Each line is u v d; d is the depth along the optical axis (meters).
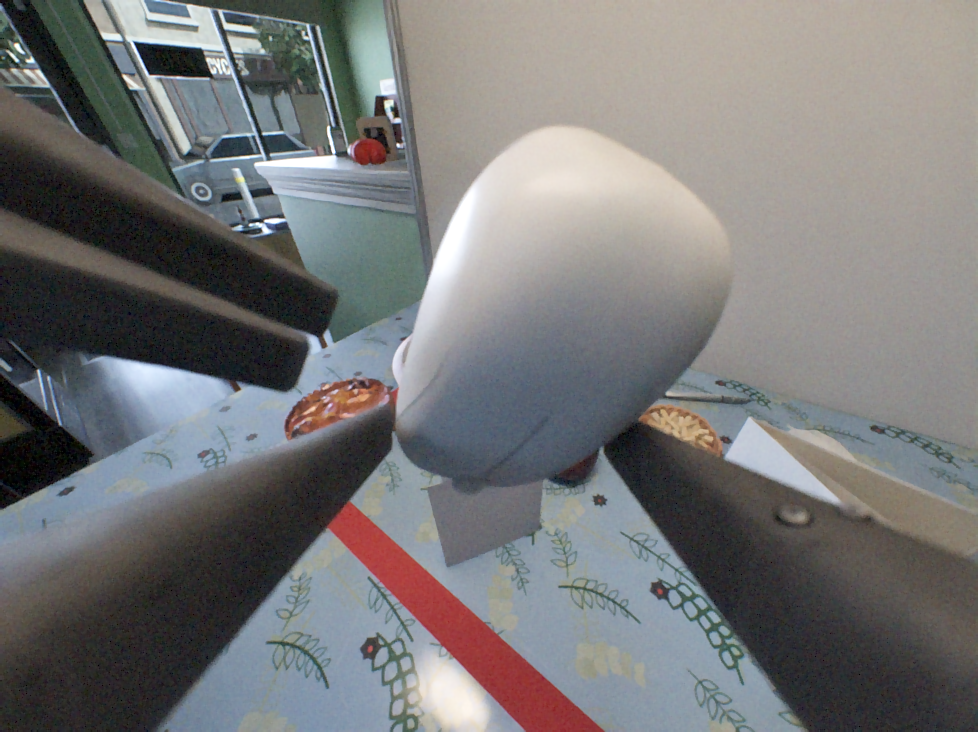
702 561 0.053
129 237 0.072
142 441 0.512
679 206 0.051
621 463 0.089
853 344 0.456
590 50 0.465
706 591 0.052
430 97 0.639
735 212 0.460
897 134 0.352
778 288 0.474
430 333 0.068
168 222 0.071
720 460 0.059
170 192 0.073
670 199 0.050
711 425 0.491
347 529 0.385
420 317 0.077
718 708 0.257
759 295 0.491
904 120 0.345
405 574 0.344
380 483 0.434
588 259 0.050
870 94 0.349
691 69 0.416
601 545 0.359
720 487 0.051
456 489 0.106
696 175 0.465
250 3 2.718
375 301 1.421
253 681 0.281
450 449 0.084
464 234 0.059
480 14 0.521
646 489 0.074
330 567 0.352
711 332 0.062
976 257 0.361
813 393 0.512
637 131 0.479
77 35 2.193
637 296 0.053
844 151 0.378
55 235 0.051
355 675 0.281
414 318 0.809
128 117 2.468
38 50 2.120
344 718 0.261
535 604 0.318
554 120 0.534
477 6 0.518
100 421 1.810
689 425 0.466
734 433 0.477
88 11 2.229
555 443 0.077
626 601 0.317
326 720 0.261
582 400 0.066
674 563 0.342
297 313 0.086
